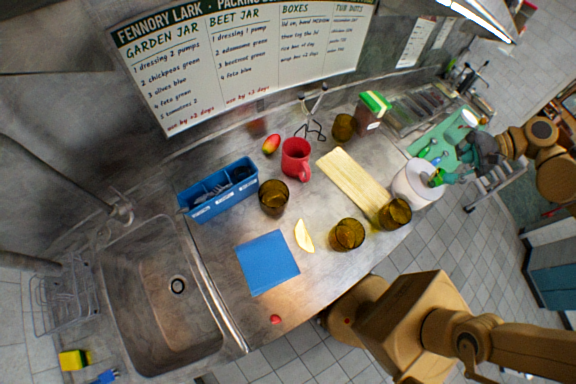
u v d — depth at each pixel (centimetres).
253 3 27.1
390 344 41.1
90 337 32.1
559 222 82.5
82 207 39.6
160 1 19.4
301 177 55.2
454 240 136.6
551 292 76.1
